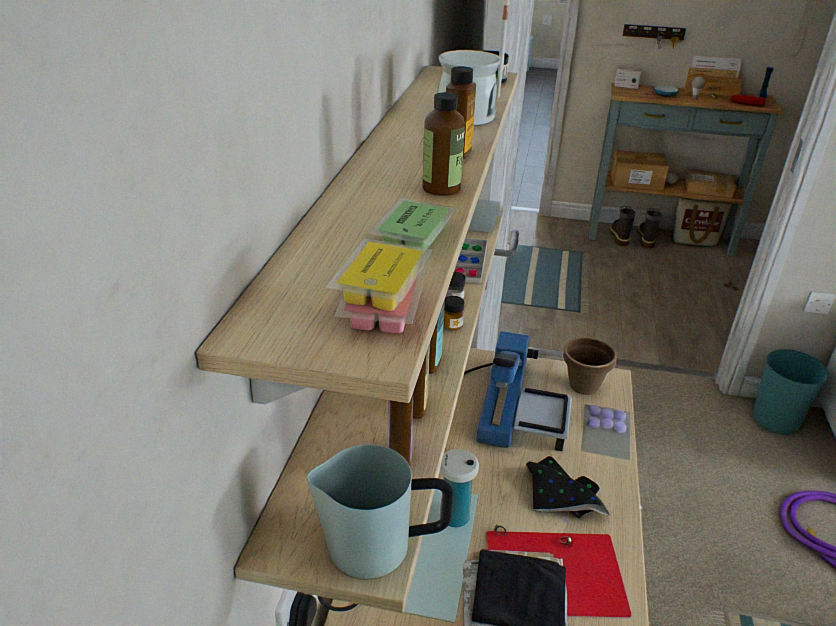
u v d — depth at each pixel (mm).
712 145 3804
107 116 433
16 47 354
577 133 3918
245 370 587
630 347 3097
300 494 827
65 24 386
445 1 1520
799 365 2670
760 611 2024
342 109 901
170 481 578
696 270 3693
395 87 1172
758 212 3945
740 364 2756
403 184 892
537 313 3307
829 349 2662
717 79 3553
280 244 751
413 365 579
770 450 2579
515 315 3287
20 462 398
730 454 2556
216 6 547
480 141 1033
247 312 639
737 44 3520
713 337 3179
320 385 578
